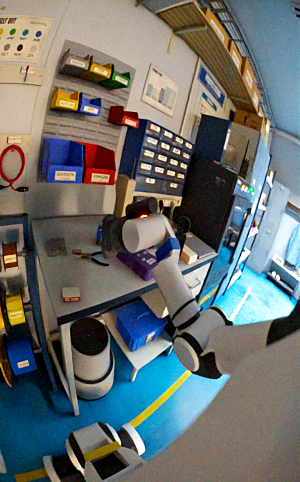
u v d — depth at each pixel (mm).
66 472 368
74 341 863
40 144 640
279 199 3068
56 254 593
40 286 851
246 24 990
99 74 550
